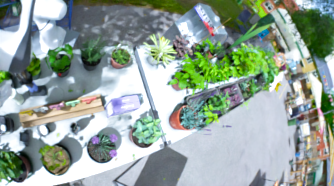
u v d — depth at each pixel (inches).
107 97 29.25
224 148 80.55
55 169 16.57
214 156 74.35
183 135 35.58
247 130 100.85
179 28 68.60
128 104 23.69
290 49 357.03
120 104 22.99
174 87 37.93
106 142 21.67
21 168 13.15
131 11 78.92
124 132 28.61
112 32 67.45
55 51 21.18
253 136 103.98
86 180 40.98
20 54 8.08
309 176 233.22
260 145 107.61
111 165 24.84
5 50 6.74
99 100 26.08
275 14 318.04
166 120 34.58
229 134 86.98
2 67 7.12
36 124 19.40
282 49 383.30
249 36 42.63
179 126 30.55
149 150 29.90
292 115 216.59
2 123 13.55
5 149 14.21
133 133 25.05
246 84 54.64
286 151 156.72
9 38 6.97
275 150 127.79
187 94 40.77
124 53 28.74
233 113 96.35
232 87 49.85
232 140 86.91
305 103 319.55
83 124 24.94
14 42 7.43
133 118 30.65
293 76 372.13
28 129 18.59
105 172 45.73
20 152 15.64
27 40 8.57
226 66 46.19
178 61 43.38
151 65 37.75
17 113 18.06
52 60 20.08
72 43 33.56
